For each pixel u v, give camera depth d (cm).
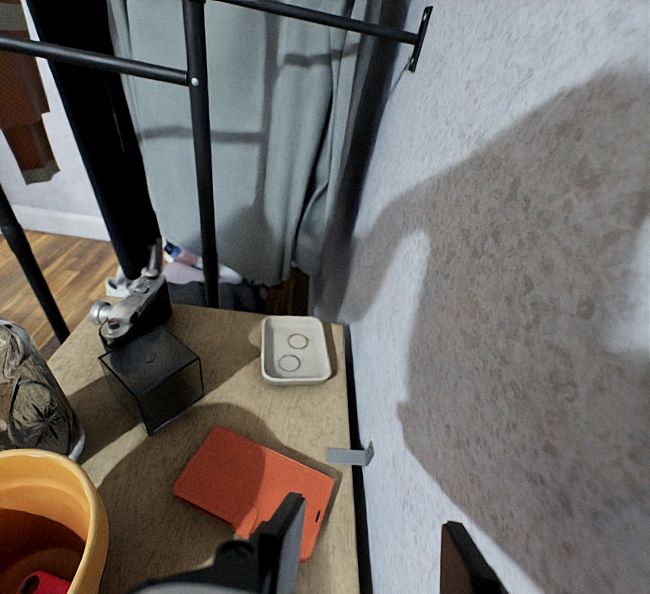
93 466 34.2
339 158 52.8
